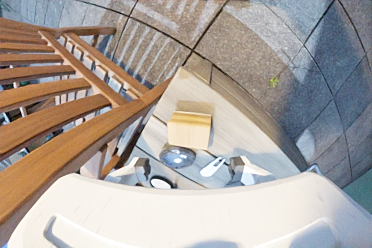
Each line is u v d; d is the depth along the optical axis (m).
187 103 0.203
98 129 0.159
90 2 0.533
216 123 0.207
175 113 0.205
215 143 0.228
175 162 0.237
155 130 0.248
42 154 0.075
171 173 0.308
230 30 0.518
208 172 0.266
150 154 0.290
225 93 0.245
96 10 0.570
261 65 0.561
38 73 0.137
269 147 0.203
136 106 0.293
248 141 0.208
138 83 0.415
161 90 0.440
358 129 0.416
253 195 0.054
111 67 0.379
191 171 0.285
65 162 0.092
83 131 0.137
